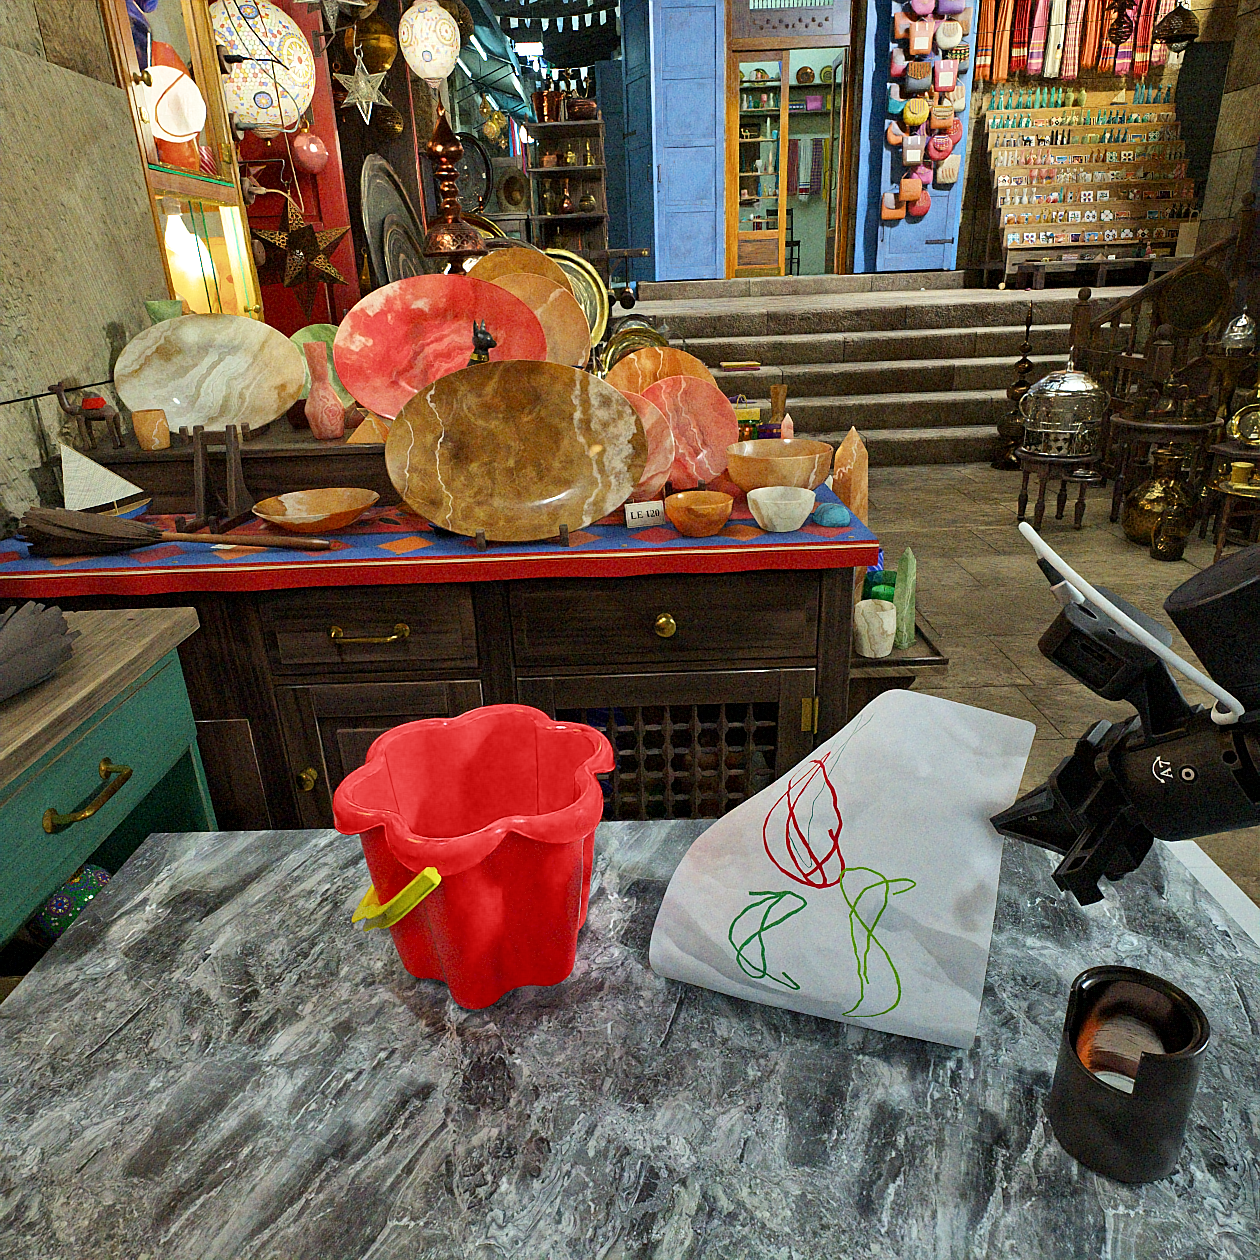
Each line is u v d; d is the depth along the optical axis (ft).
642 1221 1.647
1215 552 11.758
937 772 1.780
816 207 41.056
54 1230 1.672
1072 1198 1.656
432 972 2.205
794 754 4.605
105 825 3.188
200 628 4.347
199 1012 2.168
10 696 2.920
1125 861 1.436
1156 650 1.214
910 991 1.822
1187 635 1.286
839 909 1.849
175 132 7.241
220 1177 1.760
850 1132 1.801
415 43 10.917
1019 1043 1.990
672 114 31.232
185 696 3.779
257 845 2.813
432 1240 1.629
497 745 2.452
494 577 4.096
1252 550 1.305
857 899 1.833
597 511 4.187
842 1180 1.707
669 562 4.088
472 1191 1.714
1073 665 1.429
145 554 4.298
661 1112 1.861
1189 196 29.802
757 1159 1.754
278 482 4.994
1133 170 30.198
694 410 5.030
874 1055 1.975
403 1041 2.061
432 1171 1.756
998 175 30.225
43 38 5.336
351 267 10.224
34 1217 1.697
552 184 16.894
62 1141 1.849
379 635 4.344
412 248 11.410
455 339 5.304
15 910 2.720
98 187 5.721
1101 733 1.595
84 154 5.585
